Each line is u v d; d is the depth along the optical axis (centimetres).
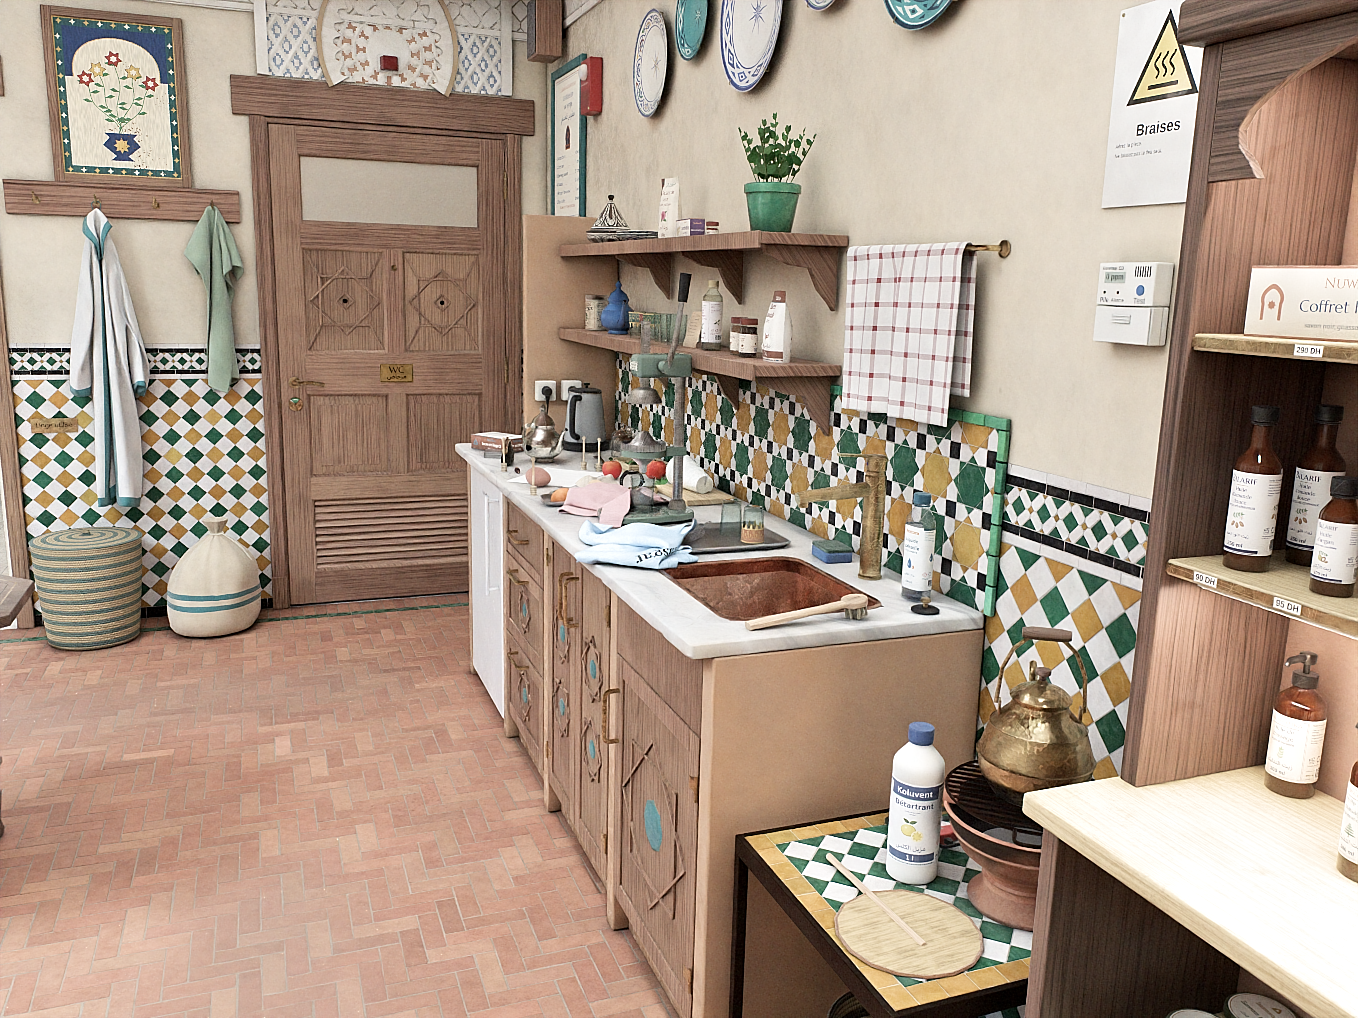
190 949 248.0
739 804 199.1
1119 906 146.2
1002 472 203.3
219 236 456.4
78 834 296.6
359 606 505.8
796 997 212.6
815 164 266.9
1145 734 141.7
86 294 435.8
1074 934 144.1
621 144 403.4
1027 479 198.6
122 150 442.0
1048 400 192.3
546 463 368.9
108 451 449.3
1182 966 153.1
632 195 394.8
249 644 450.6
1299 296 120.4
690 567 241.7
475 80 485.8
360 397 496.6
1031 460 197.3
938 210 220.1
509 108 492.9
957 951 161.6
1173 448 134.3
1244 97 122.3
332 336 487.2
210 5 443.7
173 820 305.5
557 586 293.6
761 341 300.0
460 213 497.3
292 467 490.6
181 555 481.1
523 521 328.3
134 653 436.4
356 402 496.0
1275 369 137.4
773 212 258.9
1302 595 121.8
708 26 323.4
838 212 257.5
